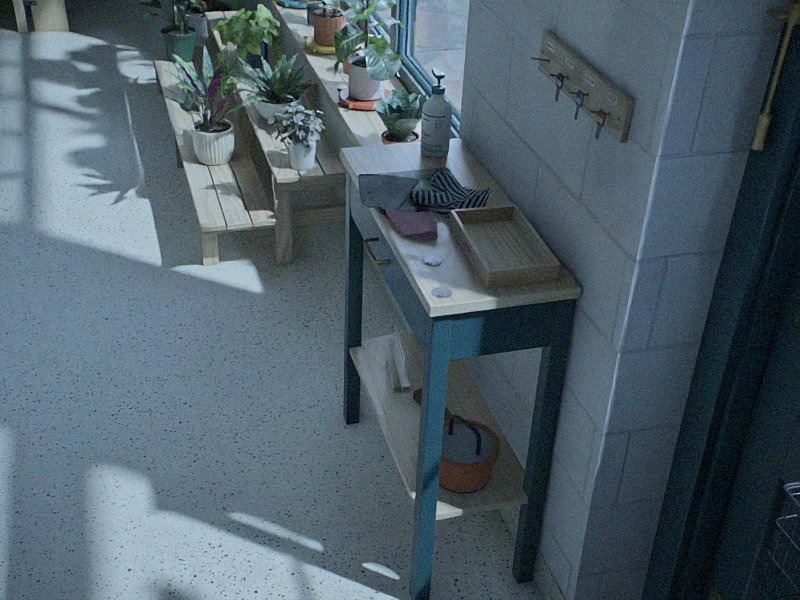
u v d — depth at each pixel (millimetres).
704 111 1704
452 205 2278
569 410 2201
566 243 2110
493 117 2418
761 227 1765
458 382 2724
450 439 2392
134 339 3303
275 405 3050
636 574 2333
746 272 1821
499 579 2528
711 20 1616
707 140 1738
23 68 5168
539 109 2161
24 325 3346
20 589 2461
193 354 3247
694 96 1683
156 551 2565
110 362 3197
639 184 1794
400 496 2751
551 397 2210
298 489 2759
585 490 2176
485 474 2360
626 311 1897
